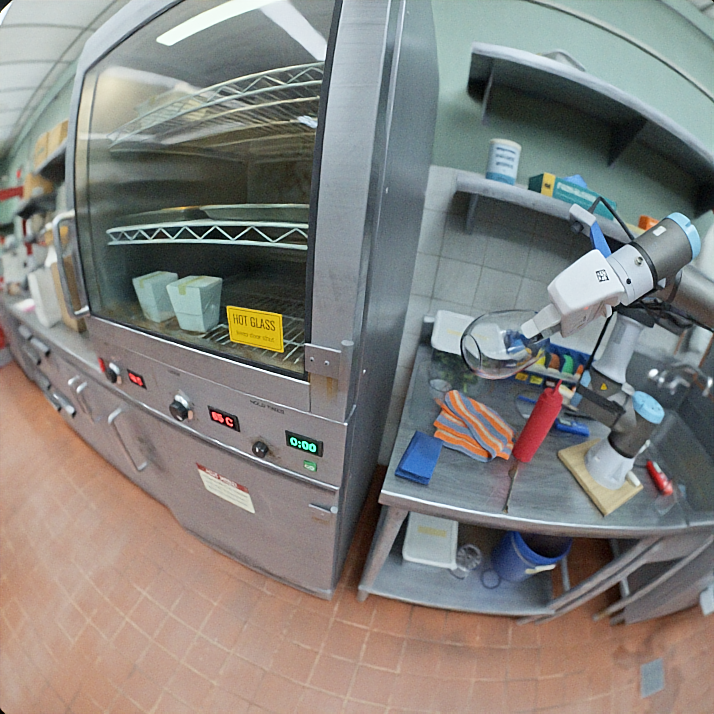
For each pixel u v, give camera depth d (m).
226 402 0.426
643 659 0.399
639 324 0.399
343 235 0.257
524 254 0.826
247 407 0.415
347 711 0.516
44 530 0.721
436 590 0.813
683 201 0.497
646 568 0.636
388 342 0.620
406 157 0.351
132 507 1.080
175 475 0.655
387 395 0.958
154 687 0.403
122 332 0.437
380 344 0.501
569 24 0.343
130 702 0.290
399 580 0.848
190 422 0.494
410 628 0.838
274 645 0.722
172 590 0.803
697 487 0.513
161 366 0.443
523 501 0.464
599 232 0.253
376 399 0.640
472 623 0.842
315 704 0.530
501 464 0.550
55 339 0.755
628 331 0.420
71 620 0.450
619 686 0.343
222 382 0.401
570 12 0.300
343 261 0.269
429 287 0.977
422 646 0.766
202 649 0.627
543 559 0.678
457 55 0.560
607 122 0.485
